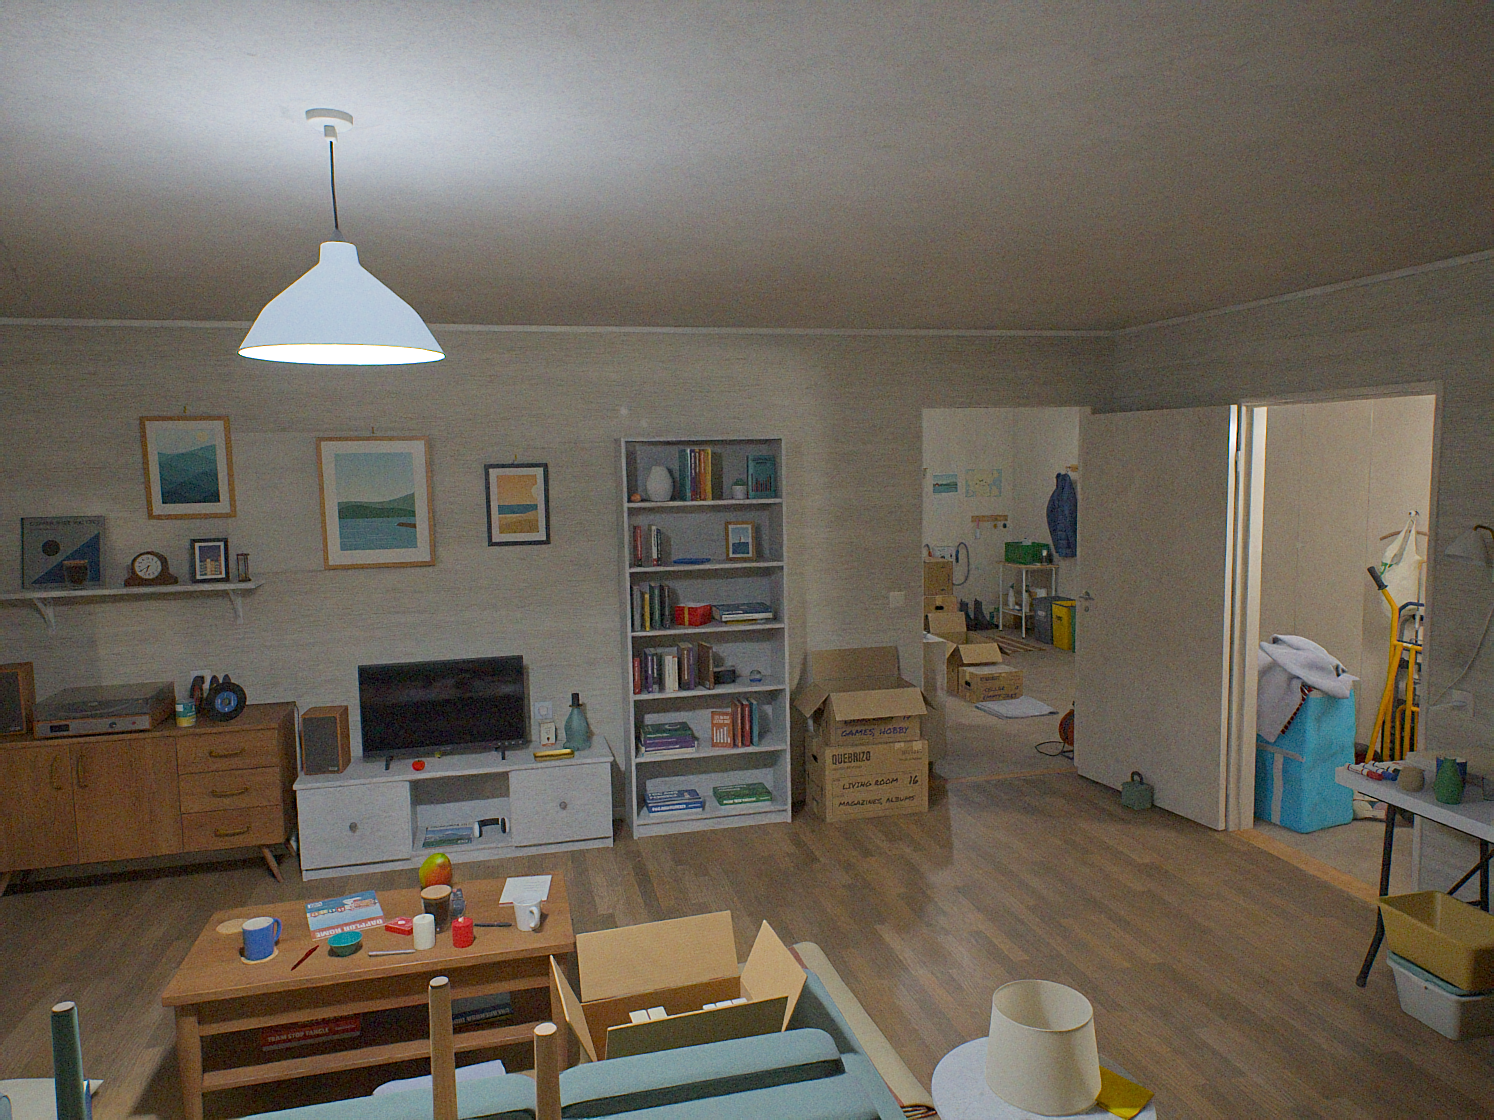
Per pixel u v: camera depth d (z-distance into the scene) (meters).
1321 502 6.148
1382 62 1.792
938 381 5.474
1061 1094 2.089
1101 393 5.709
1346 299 4.162
